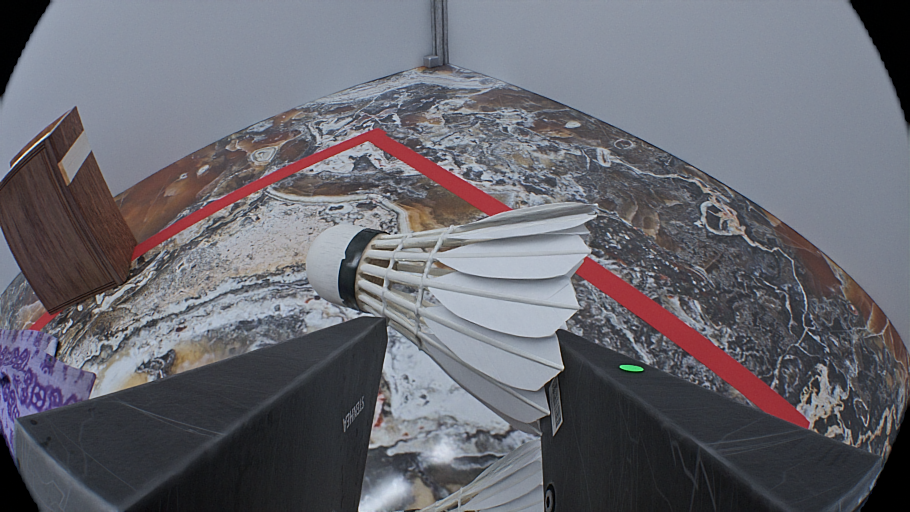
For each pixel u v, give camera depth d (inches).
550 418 3.42
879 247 8.58
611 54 15.79
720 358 8.77
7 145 7.94
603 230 12.36
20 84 6.88
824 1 5.97
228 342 9.50
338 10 18.33
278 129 18.32
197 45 14.45
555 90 19.44
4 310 9.62
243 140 17.79
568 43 17.21
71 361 8.54
